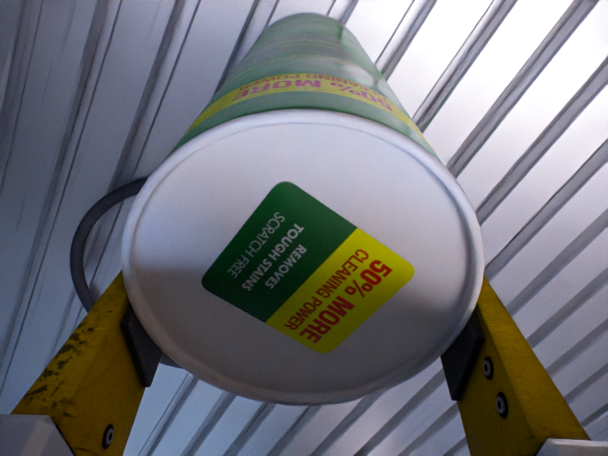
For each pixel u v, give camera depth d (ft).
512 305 1.041
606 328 1.052
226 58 0.759
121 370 0.280
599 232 0.918
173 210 0.250
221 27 0.735
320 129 0.224
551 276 0.977
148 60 0.764
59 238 0.950
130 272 0.264
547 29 0.727
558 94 0.778
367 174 0.236
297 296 0.277
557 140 0.819
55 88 0.791
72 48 0.757
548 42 0.773
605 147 0.852
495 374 0.252
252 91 0.272
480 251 0.250
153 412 1.232
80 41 0.751
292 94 0.246
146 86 0.787
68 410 0.220
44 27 0.742
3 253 0.973
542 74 0.762
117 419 0.277
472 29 0.729
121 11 0.727
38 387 0.229
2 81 0.788
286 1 0.714
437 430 1.249
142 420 1.250
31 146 0.847
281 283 0.273
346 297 0.277
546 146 0.831
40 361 1.139
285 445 1.302
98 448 0.253
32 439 0.194
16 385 1.186
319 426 1.248
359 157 0.231
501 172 0.853
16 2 0.724
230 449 1.373
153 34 0.743
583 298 1.011
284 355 0.305
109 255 0.970
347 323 0.288
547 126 0.810
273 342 0.299
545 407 0.222
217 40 0.745
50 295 1.030
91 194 0.896
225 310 0.286
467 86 0.774
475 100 0.786
